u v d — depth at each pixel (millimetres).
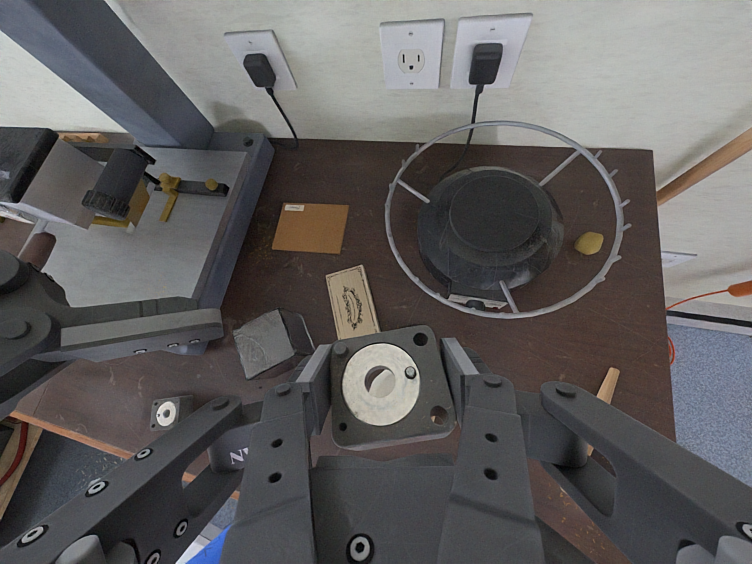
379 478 53
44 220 352
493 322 394
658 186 500
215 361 450
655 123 392
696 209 536
